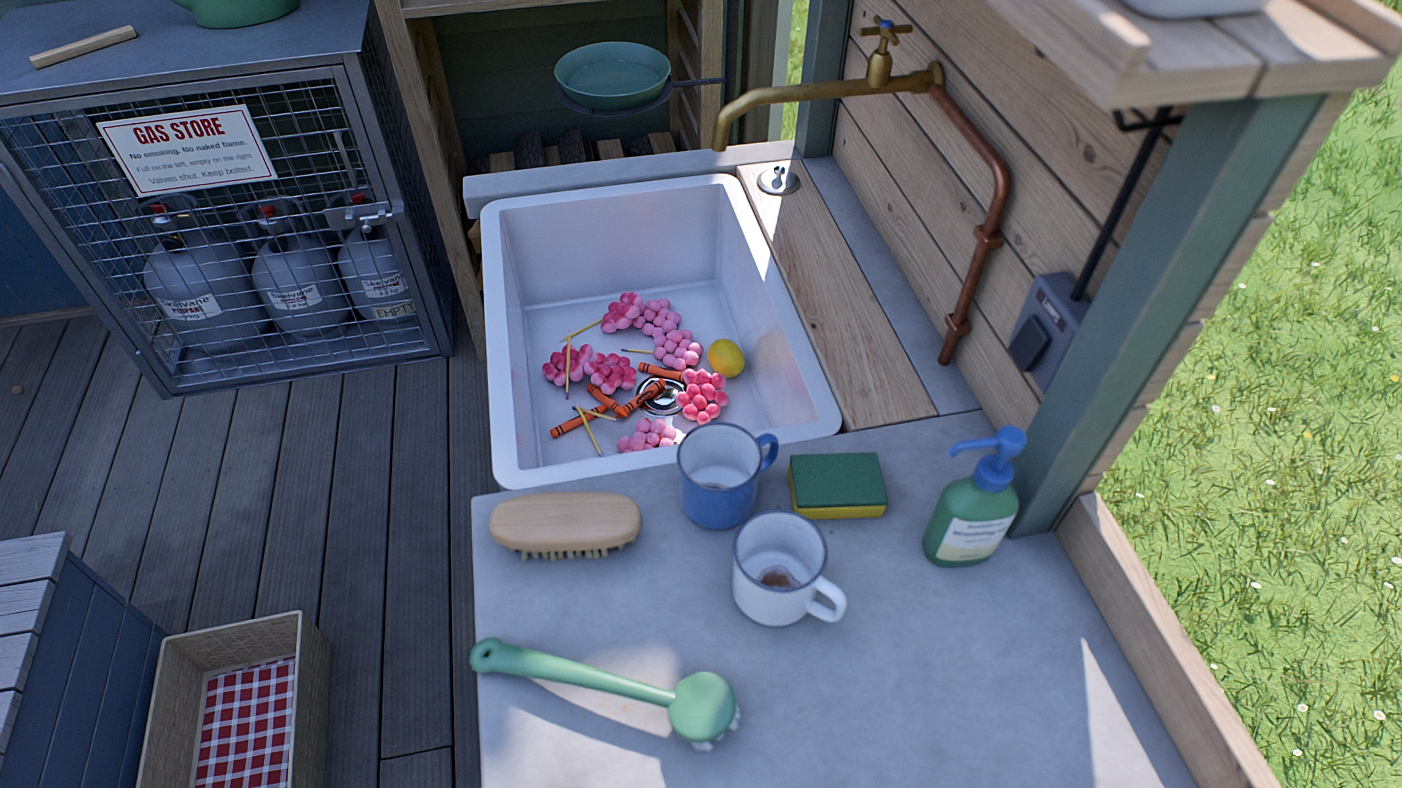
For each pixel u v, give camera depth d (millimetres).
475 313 2054
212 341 2077
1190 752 649
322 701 1530
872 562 788
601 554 786
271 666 1597
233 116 1572
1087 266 659
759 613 722
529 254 1261
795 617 729
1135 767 658
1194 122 485
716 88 1725
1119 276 579
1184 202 505
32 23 1611
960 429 903
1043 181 734
